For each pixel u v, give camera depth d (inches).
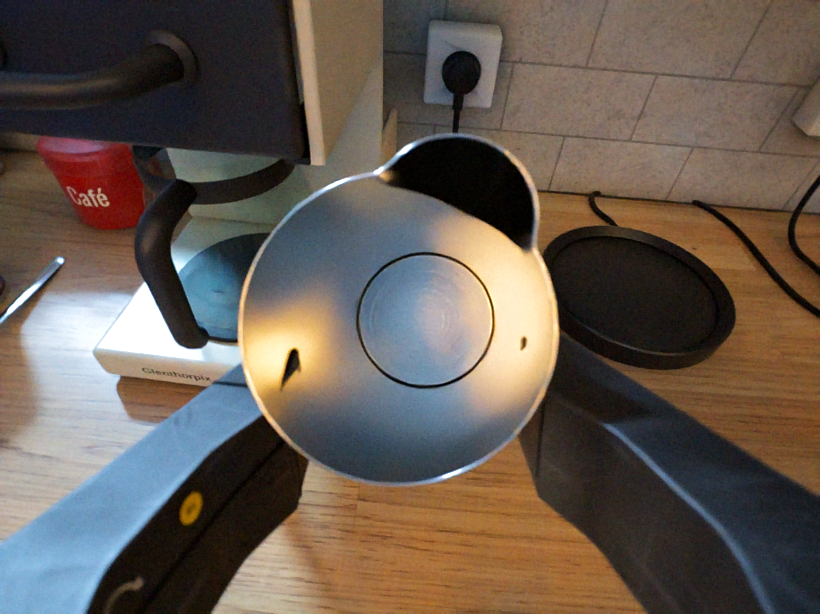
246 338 2.95
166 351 13.14
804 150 20.59
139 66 6.21
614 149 21.09
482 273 5.73
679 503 2.29
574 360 3.43
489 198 3.15
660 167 21.60
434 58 17.28
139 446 2.75
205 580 2.71
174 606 2.47
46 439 12.56
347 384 4.77
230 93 7.21
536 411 3.39
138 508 2.32
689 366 15.56
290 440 2.87
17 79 5.67
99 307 16.01
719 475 2.35
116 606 2.07
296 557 10.91
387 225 4.33
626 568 2.80
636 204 22.62
